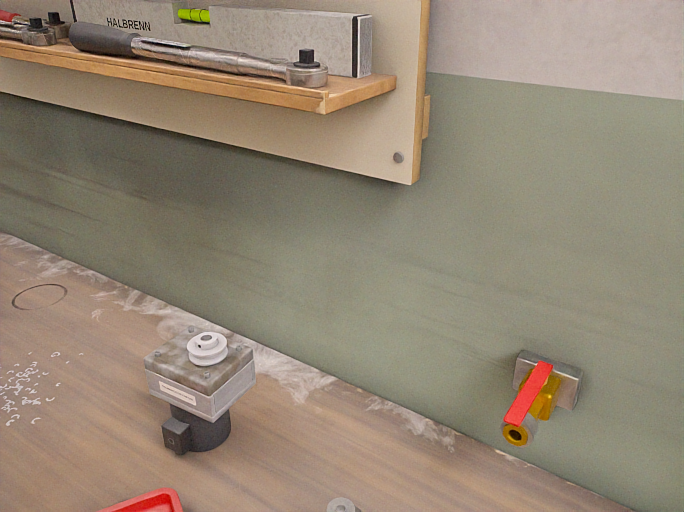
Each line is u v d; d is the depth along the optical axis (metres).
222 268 0.830
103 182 0.914
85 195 0.958
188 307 0.916
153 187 0.847
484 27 0.499
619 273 0.515
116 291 0.970
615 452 0.587
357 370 0.753
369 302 0.696
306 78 0.476
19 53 0.654
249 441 0.677
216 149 0.743
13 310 0.920
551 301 0.562
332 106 0.458
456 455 0.658
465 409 0.676
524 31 0.483
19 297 0.954
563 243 0.533
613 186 0.490
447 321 0.641
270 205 0.727
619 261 0.511
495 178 0.546
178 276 0.898
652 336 0.521
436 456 0.657
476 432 0.680
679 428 0.540
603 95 0.468
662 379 0.531
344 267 0.697
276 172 0.700
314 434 0.686
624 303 0.523
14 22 0.766
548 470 0.642
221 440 0.668
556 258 0.543
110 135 0.857
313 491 0.615
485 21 0.497
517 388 0.601
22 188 1.067
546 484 0.623
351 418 0.709
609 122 0.473
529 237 0.550
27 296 0.957
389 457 0.655
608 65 0.458
